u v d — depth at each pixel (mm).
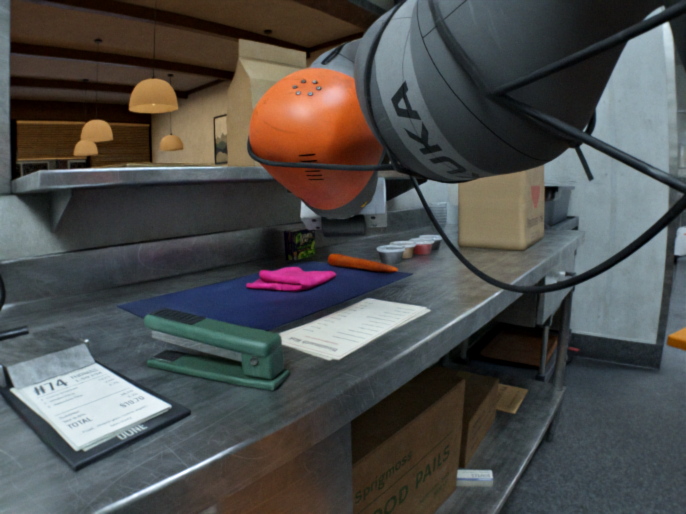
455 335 539
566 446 1448
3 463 229
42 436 257
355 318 554
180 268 861
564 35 170
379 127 264
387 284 744
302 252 1022
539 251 1028
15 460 233
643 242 154
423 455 828
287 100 356
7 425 273
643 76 1876
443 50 203
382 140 270
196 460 256
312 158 359
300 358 433
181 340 396
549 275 1052
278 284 711
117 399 314
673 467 1216
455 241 1253
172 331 387
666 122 1836
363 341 470
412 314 562
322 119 349
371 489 693
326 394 353
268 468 297
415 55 218
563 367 1455
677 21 135
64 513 193
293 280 700
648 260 1974
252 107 890
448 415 899
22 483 213
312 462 368
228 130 979
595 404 1724
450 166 256
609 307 2134
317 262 966
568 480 1249
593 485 1201
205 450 268
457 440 953
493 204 1076
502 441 1188
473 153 233
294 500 352
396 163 279
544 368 1697
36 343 375
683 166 6038
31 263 627
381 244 1235
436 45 205
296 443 319
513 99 183
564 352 1447
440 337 504
